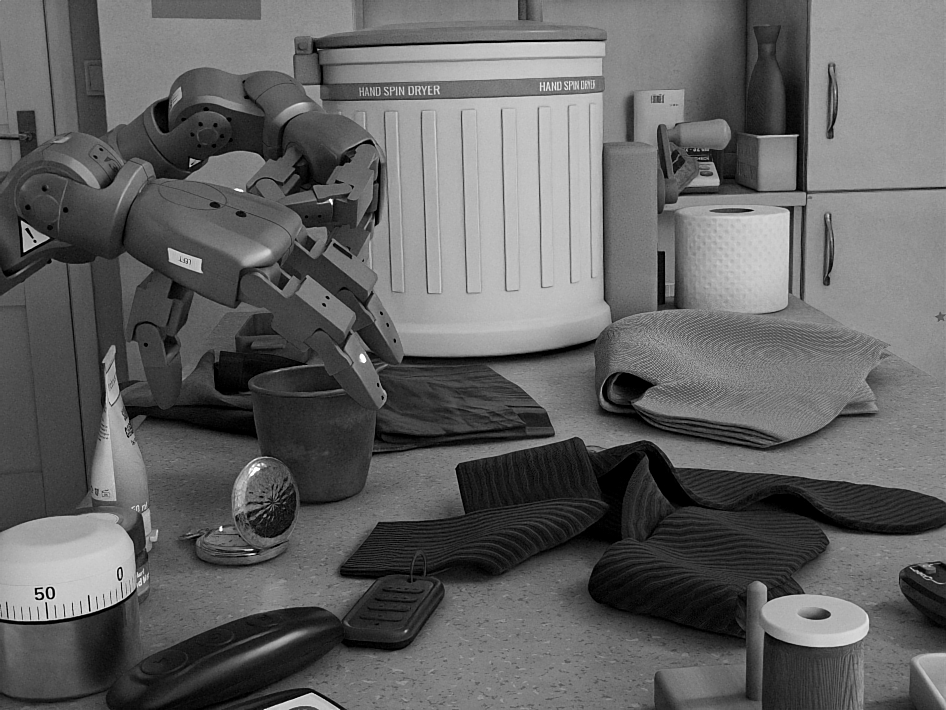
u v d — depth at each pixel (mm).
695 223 1343
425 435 902
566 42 1136
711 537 669
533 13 1174
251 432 944
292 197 918
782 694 425
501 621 615
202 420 965
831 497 759
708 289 1346
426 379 1074
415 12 3211
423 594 628
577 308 1193
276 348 1144
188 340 2818
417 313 1156
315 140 973
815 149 2800
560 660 573
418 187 1133
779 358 1045
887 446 875
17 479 3404
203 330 2816
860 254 2849
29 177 728
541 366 1140
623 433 924
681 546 668
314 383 836
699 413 928
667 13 3239
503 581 663
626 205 1229
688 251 1356
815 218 2829
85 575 541
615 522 717
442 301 1149
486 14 3220
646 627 604
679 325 1062
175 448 919
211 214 728
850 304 2869
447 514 766
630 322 1060
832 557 682
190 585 670
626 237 1235
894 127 2798
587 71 1168
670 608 593
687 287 1364
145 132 1026
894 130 2799
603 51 1196
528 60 1120
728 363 1029
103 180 733
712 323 1070
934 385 1034
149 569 693
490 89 1112
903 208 2833
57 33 3177
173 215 720
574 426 946
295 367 831
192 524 761
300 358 1168
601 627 605
